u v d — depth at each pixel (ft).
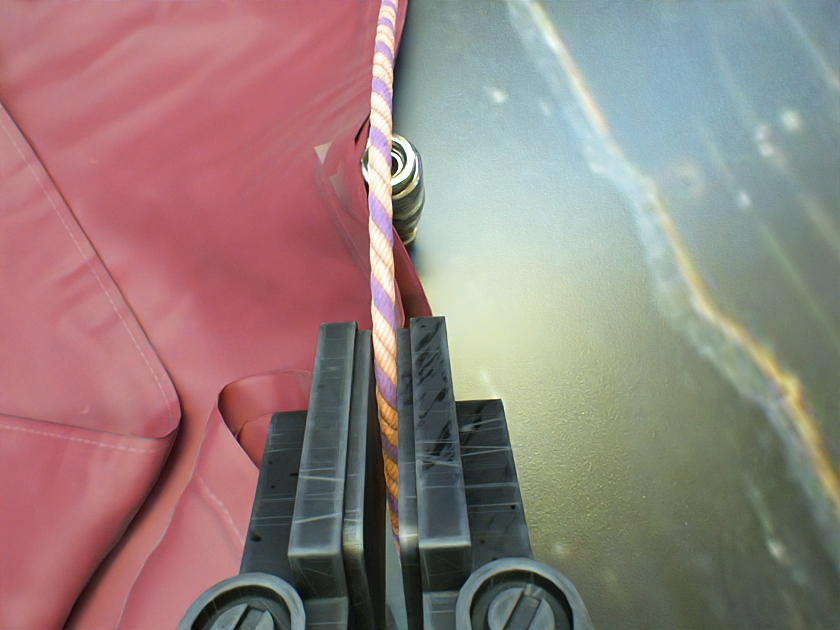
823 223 0.659
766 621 0.589
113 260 0.679
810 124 0.680
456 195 0.683
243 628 0.211
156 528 0.623
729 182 0.672
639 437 0.626
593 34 0.712
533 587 0.218
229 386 0.624
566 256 0.664
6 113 0.700
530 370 0.643
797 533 0.602
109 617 0.610
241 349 0.640
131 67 0.723
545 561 0.608
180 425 0.642
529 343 0.649
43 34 0.736
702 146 0.681
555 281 0.660
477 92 0.705
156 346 0.659
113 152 0.699
